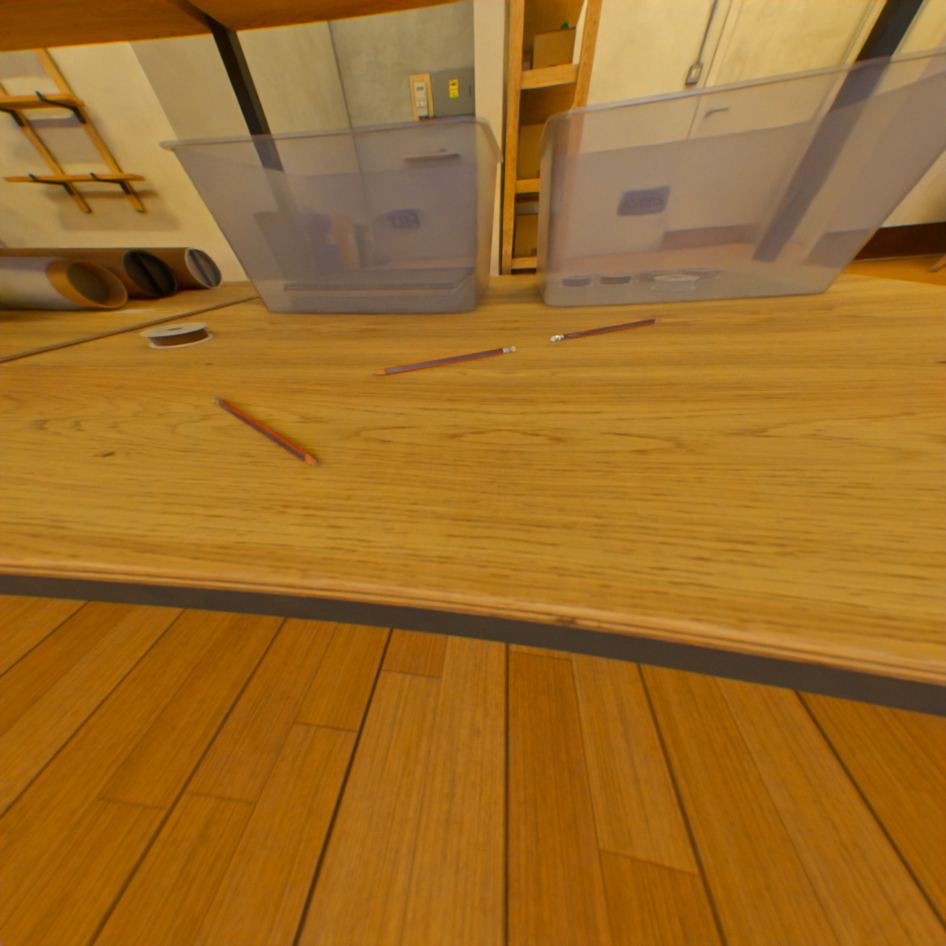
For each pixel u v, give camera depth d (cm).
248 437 24.2
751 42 241.0
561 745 24.6
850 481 17.5
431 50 320.6
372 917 19.4
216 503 18.3
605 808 22.1
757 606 12.3
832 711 26.0
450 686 27.7
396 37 318.8
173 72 181.7
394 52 324.7
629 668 28.3
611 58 245.5
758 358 31.8
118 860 21.8
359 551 15.0
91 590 18.3
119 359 41.1
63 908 20.6
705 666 14.3
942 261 147.2
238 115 220.9
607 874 20.2
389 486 18.7
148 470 21.3
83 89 176.4
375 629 31.8
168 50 179.5
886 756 24.1
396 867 20.7
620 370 31.4
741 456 19.5
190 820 22.9
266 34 244.9
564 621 13.0
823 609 12.2
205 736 26.3
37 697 29.5
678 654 14.0
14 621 35.4
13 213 222.3
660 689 27.1
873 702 14.0
